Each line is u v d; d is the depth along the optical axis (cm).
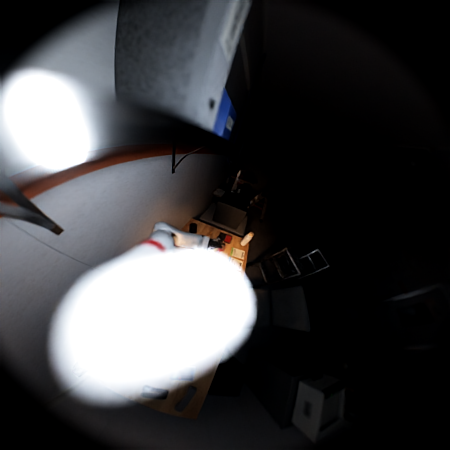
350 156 101.2
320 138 125.7
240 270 77.7
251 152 324.6
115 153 15.5
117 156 16.6
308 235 298.1
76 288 12.1
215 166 101.3
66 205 9.2
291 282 147.9
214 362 25.3
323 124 78.2
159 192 43.3
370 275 80.7
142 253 10.7
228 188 169.5
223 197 103.8
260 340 72.8
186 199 76.8
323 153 186.9
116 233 27.4
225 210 100.7
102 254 22.6
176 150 37.5
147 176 31.5
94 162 11.8
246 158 349.9
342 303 103.3
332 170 233.0
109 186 18.9
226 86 27.6
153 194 40.0
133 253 9.3
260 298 83.5
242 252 91.9
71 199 10.0
